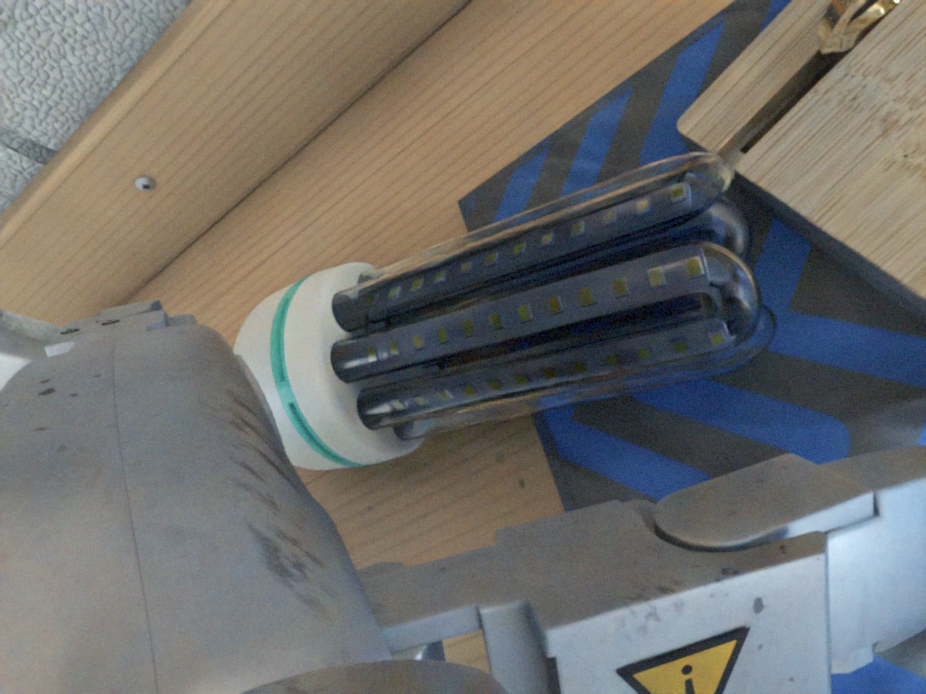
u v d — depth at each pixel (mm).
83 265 324
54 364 92
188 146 282
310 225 279
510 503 184
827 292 151
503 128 229
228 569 59
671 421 163
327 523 72
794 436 146
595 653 69
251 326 180
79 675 50
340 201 271
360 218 261
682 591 70
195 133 277
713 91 166
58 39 245
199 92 262
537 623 69
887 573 83
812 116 149
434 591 77
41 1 233
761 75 160
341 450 174
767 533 78
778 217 160
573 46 222
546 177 210
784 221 159
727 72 165
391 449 179
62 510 62
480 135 235
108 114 261
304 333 166
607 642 69
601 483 169
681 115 170
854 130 143
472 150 235
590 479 171
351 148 278
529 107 225
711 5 194
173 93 259
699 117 166
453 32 261
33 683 50
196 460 69
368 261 250
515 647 74
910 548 84
